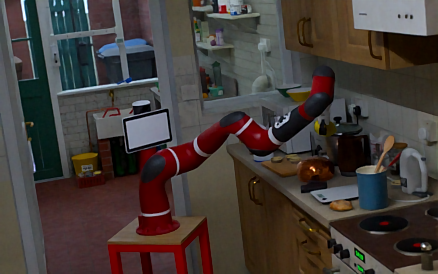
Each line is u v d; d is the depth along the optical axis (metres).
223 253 4.689
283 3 4.062
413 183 3.237
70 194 7.430
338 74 4.344
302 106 3.124
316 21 3.646
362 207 3.132
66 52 11.851
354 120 4.224
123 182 7.650
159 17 4.562
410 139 3.611
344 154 3.594
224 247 4.684
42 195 7.511
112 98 7.950
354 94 4.168
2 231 4.351
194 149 3.571
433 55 3.040
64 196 7.383
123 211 6.678
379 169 3.166
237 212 4.667
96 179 7.633
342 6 3.314
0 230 4.348
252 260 4.558
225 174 4.609
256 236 4.348
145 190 3.569
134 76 10.530
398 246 2.686
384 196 3.105
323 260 3.280
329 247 3.009
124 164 8.215
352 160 3.583
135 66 10.506
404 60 3.014
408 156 3.220
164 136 3.638
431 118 3.384
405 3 2.506
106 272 5.304
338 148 3.623
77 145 8.063
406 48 3.008
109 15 11.883
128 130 3.511
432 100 3.350
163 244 3.502
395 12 2.583
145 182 3.548
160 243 3.506
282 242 3.853
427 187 3.194
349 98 4.244
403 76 3.579
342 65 4.267
